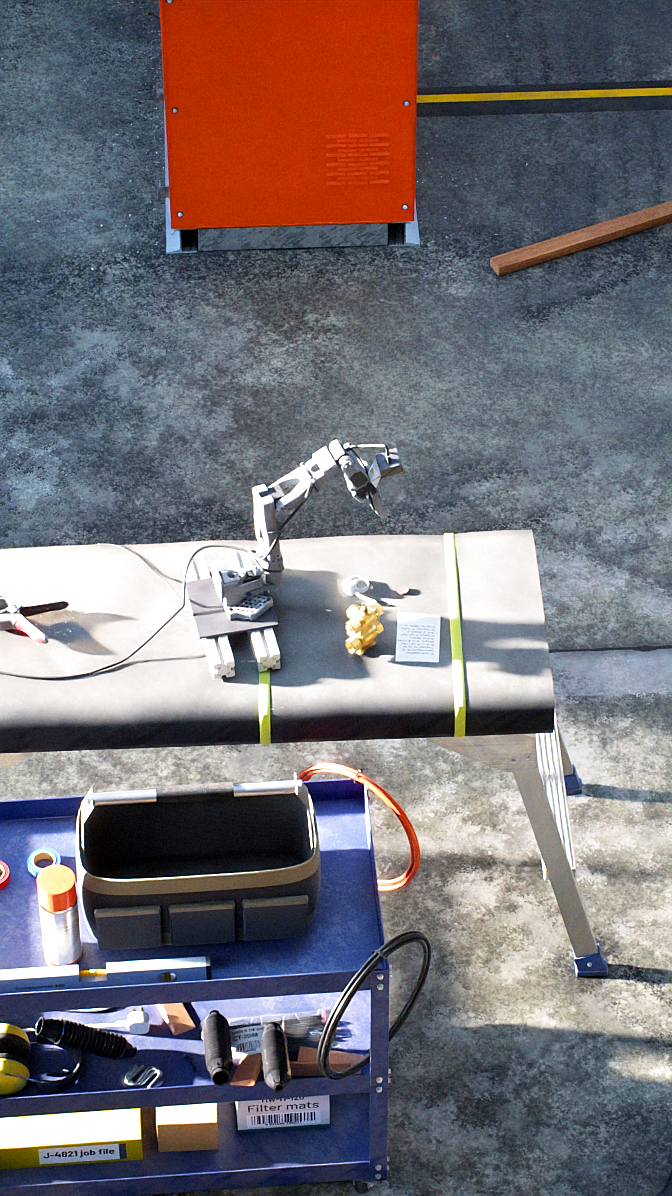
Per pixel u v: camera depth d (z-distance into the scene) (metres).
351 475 5.535
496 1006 6.052
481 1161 5.795
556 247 7.691
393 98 7.418
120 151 8.015
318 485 5.529
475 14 8.451
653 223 7.780
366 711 5.582
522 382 7.368
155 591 5.782
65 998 5.239
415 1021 6.026
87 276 7.653
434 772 6.487
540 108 8.137
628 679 6.676
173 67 7.325
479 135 8.062
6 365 7.415
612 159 7.988
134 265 7.683
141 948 5.354
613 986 6.086
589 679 6.676
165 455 7.187
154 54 8.321
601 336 7.487
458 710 5.588
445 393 7.340
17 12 8.462
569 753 6.524
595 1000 6.062
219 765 6.502
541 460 7.173
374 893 5.439
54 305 7.574
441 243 7.743
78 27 8.411
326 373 7.392
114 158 7.994
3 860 5.495
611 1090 5.909
